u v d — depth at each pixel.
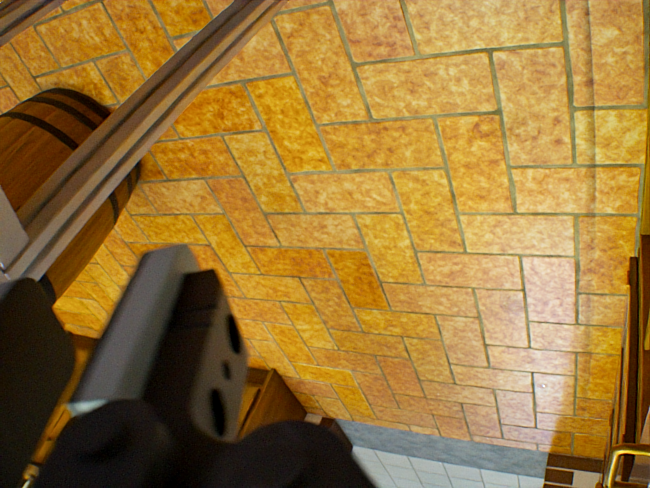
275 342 2.377
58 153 1.419
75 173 0.497
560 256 1.416
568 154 1.174
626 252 1.317
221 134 1.520
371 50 1.158
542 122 1.139
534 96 1.100
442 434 2.517
